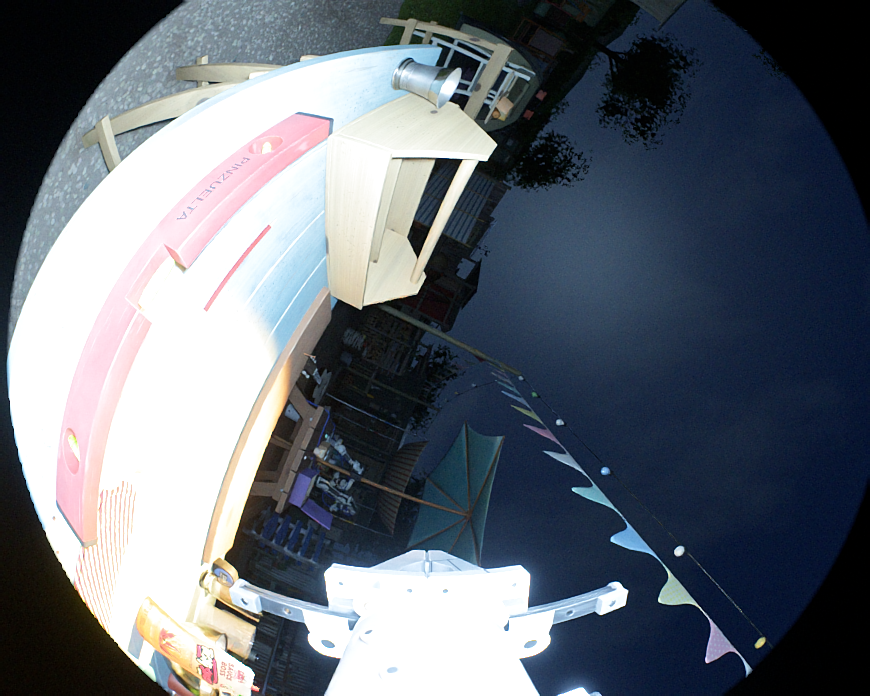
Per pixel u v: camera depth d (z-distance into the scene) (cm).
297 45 47.2
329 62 16.2
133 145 21.0
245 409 44.1
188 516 26.3
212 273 21.9
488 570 9.7
